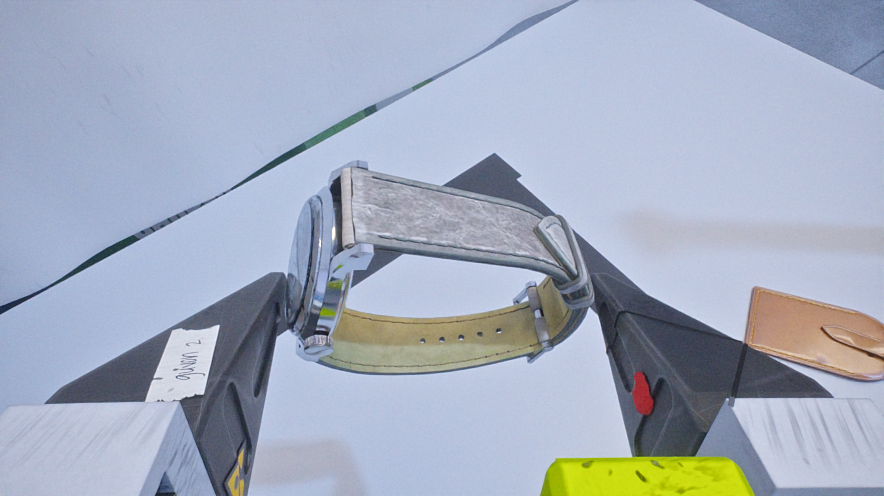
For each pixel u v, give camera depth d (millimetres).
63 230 468
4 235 437
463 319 169
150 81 424
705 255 420
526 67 578
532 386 377
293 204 505
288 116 524
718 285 404
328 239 111
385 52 538
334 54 511
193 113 461
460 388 383
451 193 124
